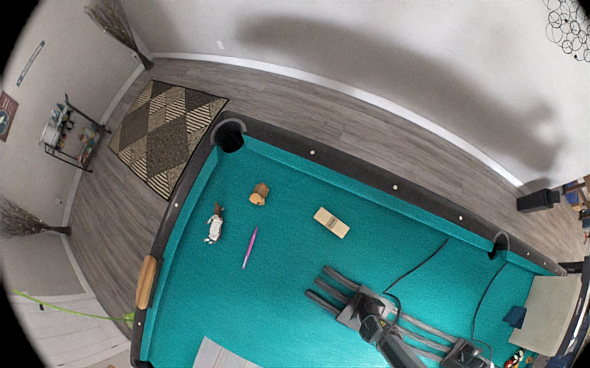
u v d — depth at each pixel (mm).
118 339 801
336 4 842
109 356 513
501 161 1233
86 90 1162
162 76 1836
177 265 533
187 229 570
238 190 607
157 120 1603
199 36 1454
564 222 1086
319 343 460
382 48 1024
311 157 591
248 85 1671
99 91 1386
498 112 886
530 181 1107
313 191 601
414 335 432
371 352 440
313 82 1641
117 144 1556
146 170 1439
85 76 1047
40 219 704
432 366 390
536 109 604
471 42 630
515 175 1222
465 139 1334
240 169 628
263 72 1717
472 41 620
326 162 585
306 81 1662
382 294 502
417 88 1184
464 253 520
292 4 931
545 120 587
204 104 1618
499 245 517
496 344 360
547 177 879
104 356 461
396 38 903
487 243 486
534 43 315
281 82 1666
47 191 855
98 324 733
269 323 483
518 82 591
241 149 649
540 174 939
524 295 414
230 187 610
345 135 1487
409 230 557
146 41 1654
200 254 546
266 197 599
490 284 464
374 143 1464
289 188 606
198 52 1731
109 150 1552
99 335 630
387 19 807
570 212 1105
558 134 540
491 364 206
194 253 547
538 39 274
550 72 339
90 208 1339
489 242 486
